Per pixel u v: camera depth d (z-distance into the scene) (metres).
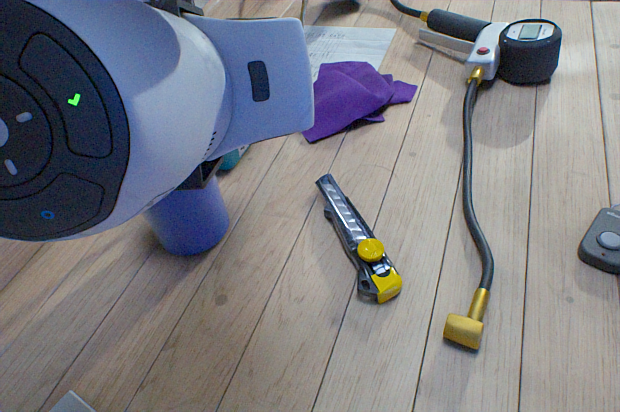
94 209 0.138
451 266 0.421
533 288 0.395
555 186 0.471
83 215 0.139
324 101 0.586
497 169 0.498
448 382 0.350
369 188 0.503
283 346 0.387
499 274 0.409
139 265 0.468
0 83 0.117
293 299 0.418
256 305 0.418
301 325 0.398
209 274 0.449
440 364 0.360
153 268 0.463
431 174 0.506
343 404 0.348
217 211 0.456
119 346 0.407
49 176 0.128
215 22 0.248
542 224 0.440
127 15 0.146
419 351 0.369
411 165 0.520
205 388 0.370
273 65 0.261
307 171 0.535
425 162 0.520
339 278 0.427
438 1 0.796
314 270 0.437
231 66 0.254
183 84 0.162
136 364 0.393
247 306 0.419
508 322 0.377
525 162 0.500
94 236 0.505
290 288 0.426
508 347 0.362
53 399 0.380
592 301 0.380
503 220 0.450
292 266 0.443
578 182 0.471
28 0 0.114
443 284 0.409
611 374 0.339
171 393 0.371
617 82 0.577
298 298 0.418
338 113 0.577
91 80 0.124
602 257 0.393
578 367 0.345
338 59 0.701
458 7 0.771
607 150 0.498
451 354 0.364
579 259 0.409
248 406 0.356
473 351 0.364
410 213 0.471
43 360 0.407
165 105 0.145
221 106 0.236
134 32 0.141
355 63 0.680
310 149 0.562
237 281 0.439
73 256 0.488
